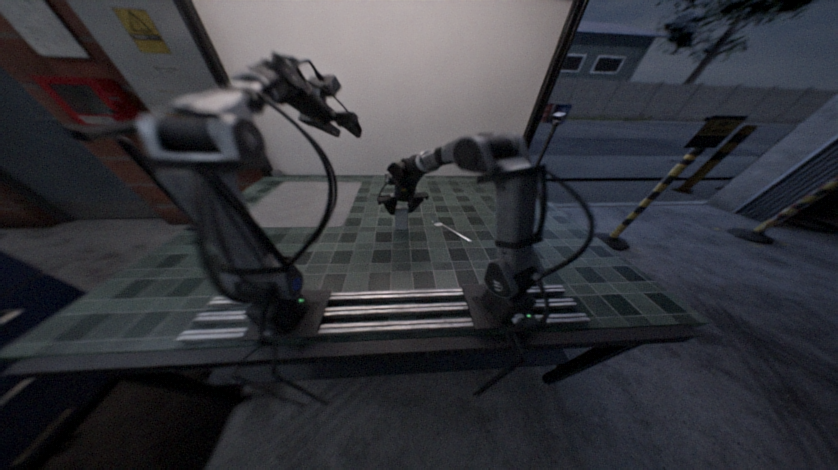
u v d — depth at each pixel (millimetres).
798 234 2216
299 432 845
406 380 1006
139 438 818
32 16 1058
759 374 1071
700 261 1803
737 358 1135
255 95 321
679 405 954
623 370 1069
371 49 871
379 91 975
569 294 553
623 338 459
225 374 827
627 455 816
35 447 705
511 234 348
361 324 448
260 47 847
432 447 820
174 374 652
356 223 813
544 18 838
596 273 621
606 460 804
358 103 1003
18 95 1377
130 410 887
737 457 820
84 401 818
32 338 422
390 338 444
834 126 1955
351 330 436
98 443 804
